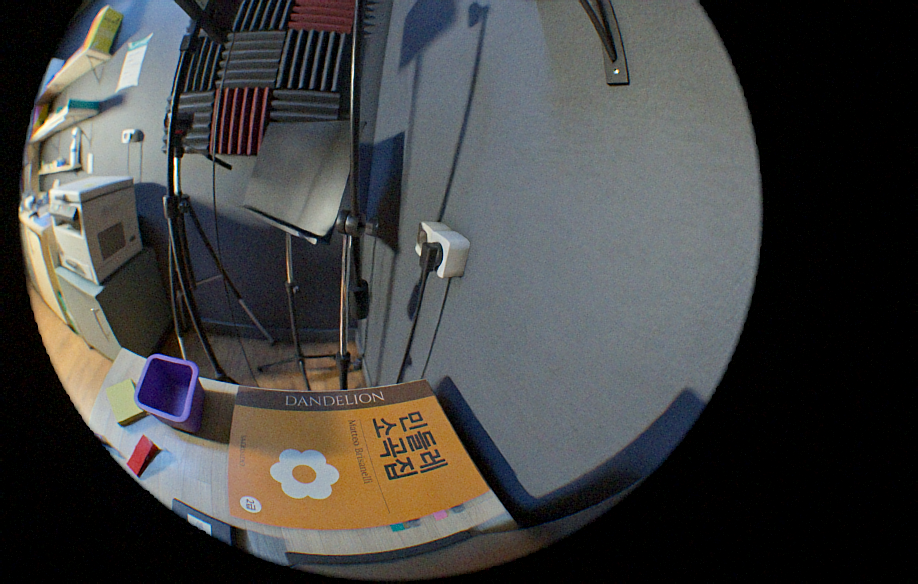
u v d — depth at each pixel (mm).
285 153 707
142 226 774
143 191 745
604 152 140
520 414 176
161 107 687
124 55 452
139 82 580
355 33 244
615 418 66
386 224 780
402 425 229
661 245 85
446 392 339
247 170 920
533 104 219
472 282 324
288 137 718
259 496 71
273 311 1109
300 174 653
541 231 213
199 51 668
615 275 124
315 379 938
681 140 62
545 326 188
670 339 54
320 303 1173
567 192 182
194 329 973
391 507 96
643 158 101
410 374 502
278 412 213
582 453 71
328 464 152
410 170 593
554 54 175
